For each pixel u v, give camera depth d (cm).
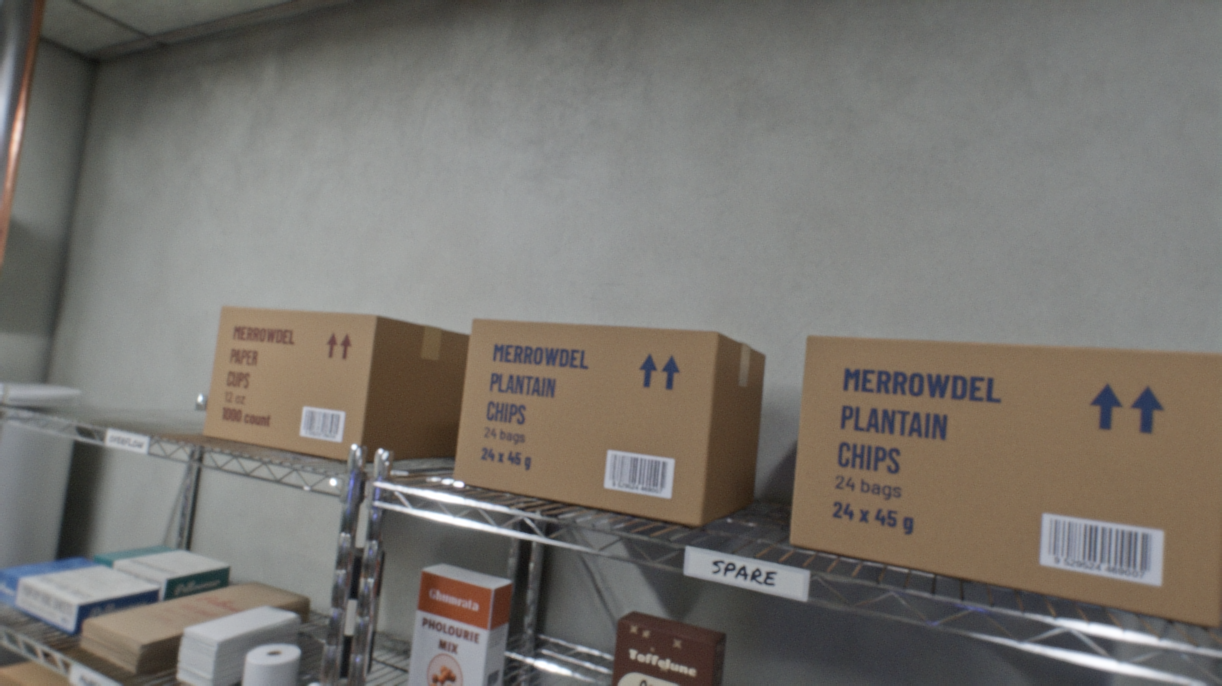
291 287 174.0
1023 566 65.2
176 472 186.7
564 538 131.4
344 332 111.7
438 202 155.0
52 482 180.8
